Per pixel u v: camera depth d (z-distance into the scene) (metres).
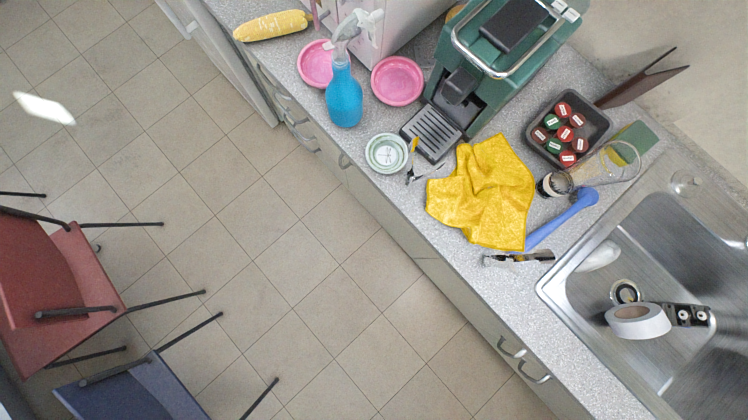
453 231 0.624
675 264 0.745
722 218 0.628
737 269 0.636
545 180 0.603
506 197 0.622
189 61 1.684
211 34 0.917
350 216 1.538
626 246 0.790
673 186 0.635
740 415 0.600
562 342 0.588
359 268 1.494
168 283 1.479
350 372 1.413
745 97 0.529
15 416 1.321
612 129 0.627
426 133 0.625
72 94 1.648
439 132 0.625
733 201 0.633
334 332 1.443
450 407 1.389
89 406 0.692
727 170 0.629
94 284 1.048
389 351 1.429
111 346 1.429
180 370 1.412
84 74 1.668
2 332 1.014
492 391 1.401
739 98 0.537
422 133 0.624
